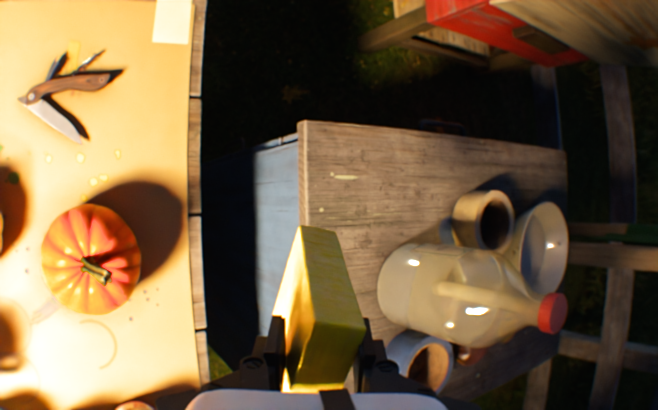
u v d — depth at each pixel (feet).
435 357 2.033
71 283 1.259
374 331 1.928
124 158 1.623
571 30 3.426
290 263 0.926
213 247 3.086
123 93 1.611
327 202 1.802
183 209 1.755
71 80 1.438
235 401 0.474
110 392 1.560
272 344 0.641
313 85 4.805
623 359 5.210
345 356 0.662
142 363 1.644
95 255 1.313
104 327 1.567
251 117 4.450
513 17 3.625
